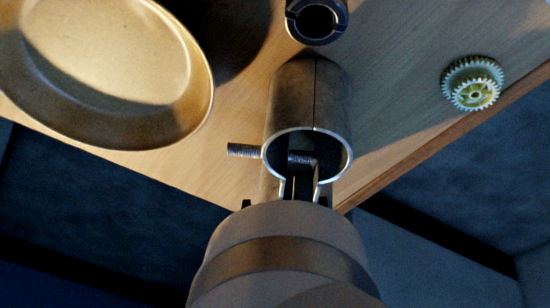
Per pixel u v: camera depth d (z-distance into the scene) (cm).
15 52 32.0
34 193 185.4
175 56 31.6
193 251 209.0
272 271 16.1
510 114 132.9
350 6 28.2
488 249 182.2
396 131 35.6
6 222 204.7
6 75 32.4
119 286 229.4
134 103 35.3
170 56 31.7
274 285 15.5
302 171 40.2
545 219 168.2
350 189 41.5
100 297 222.8
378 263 147.5
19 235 212.4
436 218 173.7
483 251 179.7
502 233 177.1
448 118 34.2
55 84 34.5
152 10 29.1
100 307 220.6
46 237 211.6
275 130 28.2
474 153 146.1
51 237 211.1
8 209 196.3
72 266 222.6
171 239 202.8
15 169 174.5
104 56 32.2
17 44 31.7
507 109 131.7
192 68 32.0
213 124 36.8
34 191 184.4
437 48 29.8
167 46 31.1
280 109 29.1
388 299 141.9
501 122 135.5
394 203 165.9
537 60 29.8
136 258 218.9
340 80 30.7
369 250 148.3
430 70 31.1
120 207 187.4
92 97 35.2
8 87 32.8
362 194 41.8
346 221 22.9
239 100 34.7
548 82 123.5
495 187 157.4
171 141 35.2
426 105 33.4
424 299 150.2
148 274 230.4
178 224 193.1
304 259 16.8
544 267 176.9
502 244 182.7
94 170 170.5
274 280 15.7
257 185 42.3
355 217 152.6
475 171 152.3
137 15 29.5
